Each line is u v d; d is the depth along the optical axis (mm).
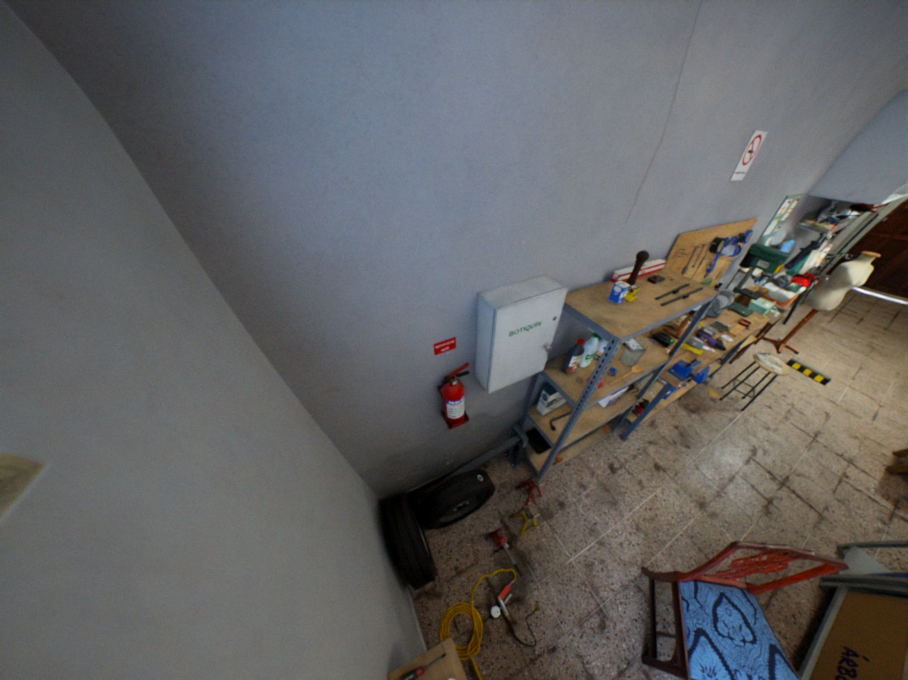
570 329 1517
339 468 1155
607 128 797
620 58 663
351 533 973
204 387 456
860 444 2047
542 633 1381
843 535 1561
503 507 1932
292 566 516
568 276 1199
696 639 1022
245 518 437
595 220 1046
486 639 1376
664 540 1684
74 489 207
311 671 421
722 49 768
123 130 379
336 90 483
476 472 1665
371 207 660
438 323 1024
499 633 1394
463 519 1881
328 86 473
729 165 1219
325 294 751
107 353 283
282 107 463
